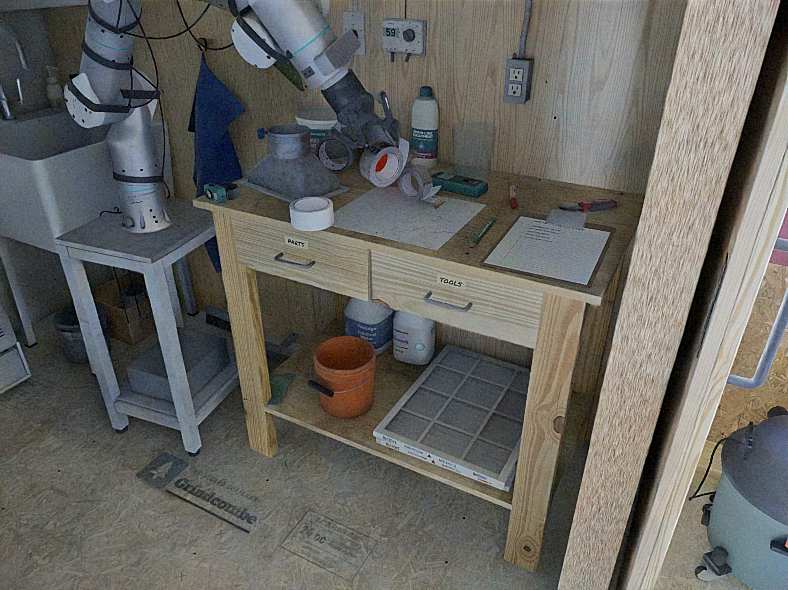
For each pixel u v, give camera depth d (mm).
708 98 719
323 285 1484
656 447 1390
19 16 2292
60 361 2413
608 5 1443
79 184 2028
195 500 1818
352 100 1166
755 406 1874
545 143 1662
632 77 1488
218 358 2094
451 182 1590
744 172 883
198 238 1773
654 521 920
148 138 1656
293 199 1539
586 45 1505
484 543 1695
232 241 1592
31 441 2028
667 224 807
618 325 906
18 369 2248
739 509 1464
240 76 2051
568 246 1315
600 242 1334
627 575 1096
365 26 1758
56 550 1667
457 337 2112
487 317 1295
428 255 1282
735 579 1603
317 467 1936
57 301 2723
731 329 735
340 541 1697
